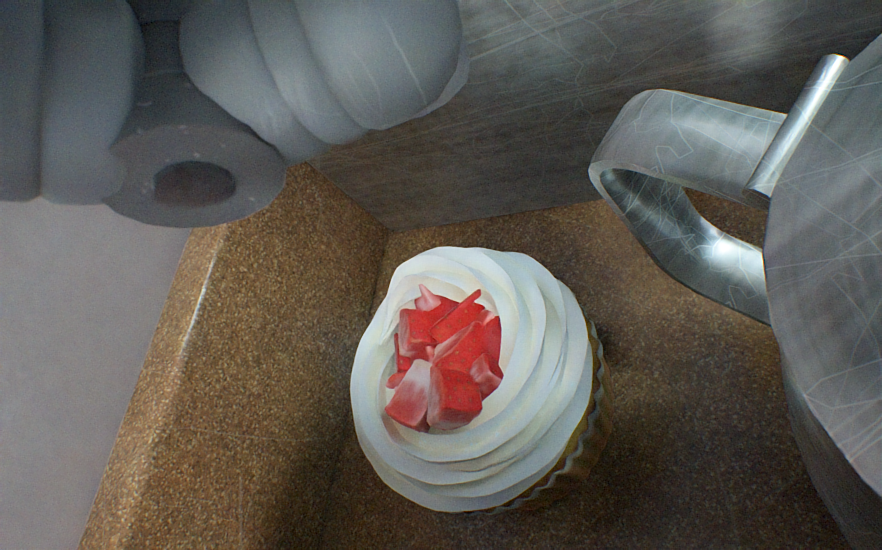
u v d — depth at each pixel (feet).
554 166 0.638
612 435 0.575
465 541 0.605
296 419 0.673
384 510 0.665
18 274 0.525
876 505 0.247
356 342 0.760
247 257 0.641
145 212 0.177
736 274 0.494
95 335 0.572
